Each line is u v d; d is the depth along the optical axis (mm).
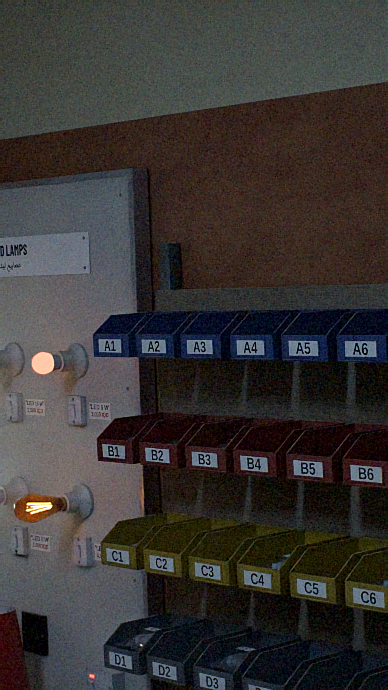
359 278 2897
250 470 2802
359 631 2878
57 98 3526
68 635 3523
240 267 3125
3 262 3625
